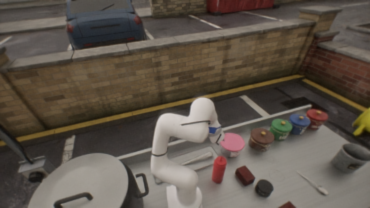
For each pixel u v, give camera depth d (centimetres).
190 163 93.1
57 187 53.6
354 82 244.8
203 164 92.3
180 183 59.3
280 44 270.3
